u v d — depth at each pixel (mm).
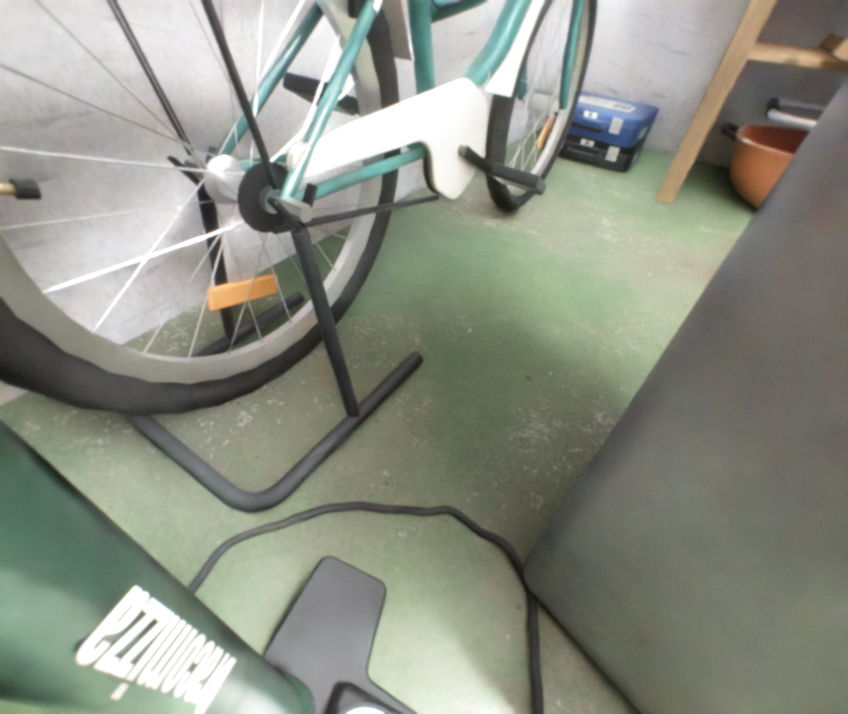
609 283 876
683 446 209
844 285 138
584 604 342
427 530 460
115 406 366
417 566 431
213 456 503
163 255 625
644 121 1336
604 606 321
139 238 585
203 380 449
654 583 267
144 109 525
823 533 176
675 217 1168
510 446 552
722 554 218
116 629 96
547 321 760
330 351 473
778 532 190
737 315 166
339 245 898
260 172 371
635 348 724
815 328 149
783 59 1036
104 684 102
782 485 180
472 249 933
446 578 425
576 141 1422
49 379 311
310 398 583
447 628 392
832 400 154
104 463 484
